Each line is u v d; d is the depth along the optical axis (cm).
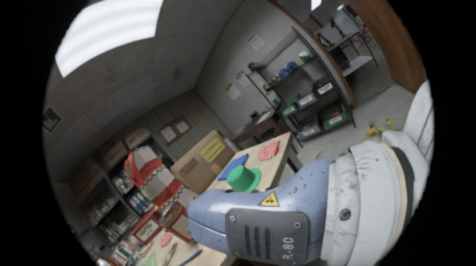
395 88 41.3
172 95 230.7
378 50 92.8
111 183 83.0
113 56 53.4
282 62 142.9
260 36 134.3
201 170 57.1
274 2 87.7
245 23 130.1
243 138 201.0
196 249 17.5
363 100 99.4
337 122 106.6
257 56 157.3
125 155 112.9
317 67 118.1
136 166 31.5
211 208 5.4
